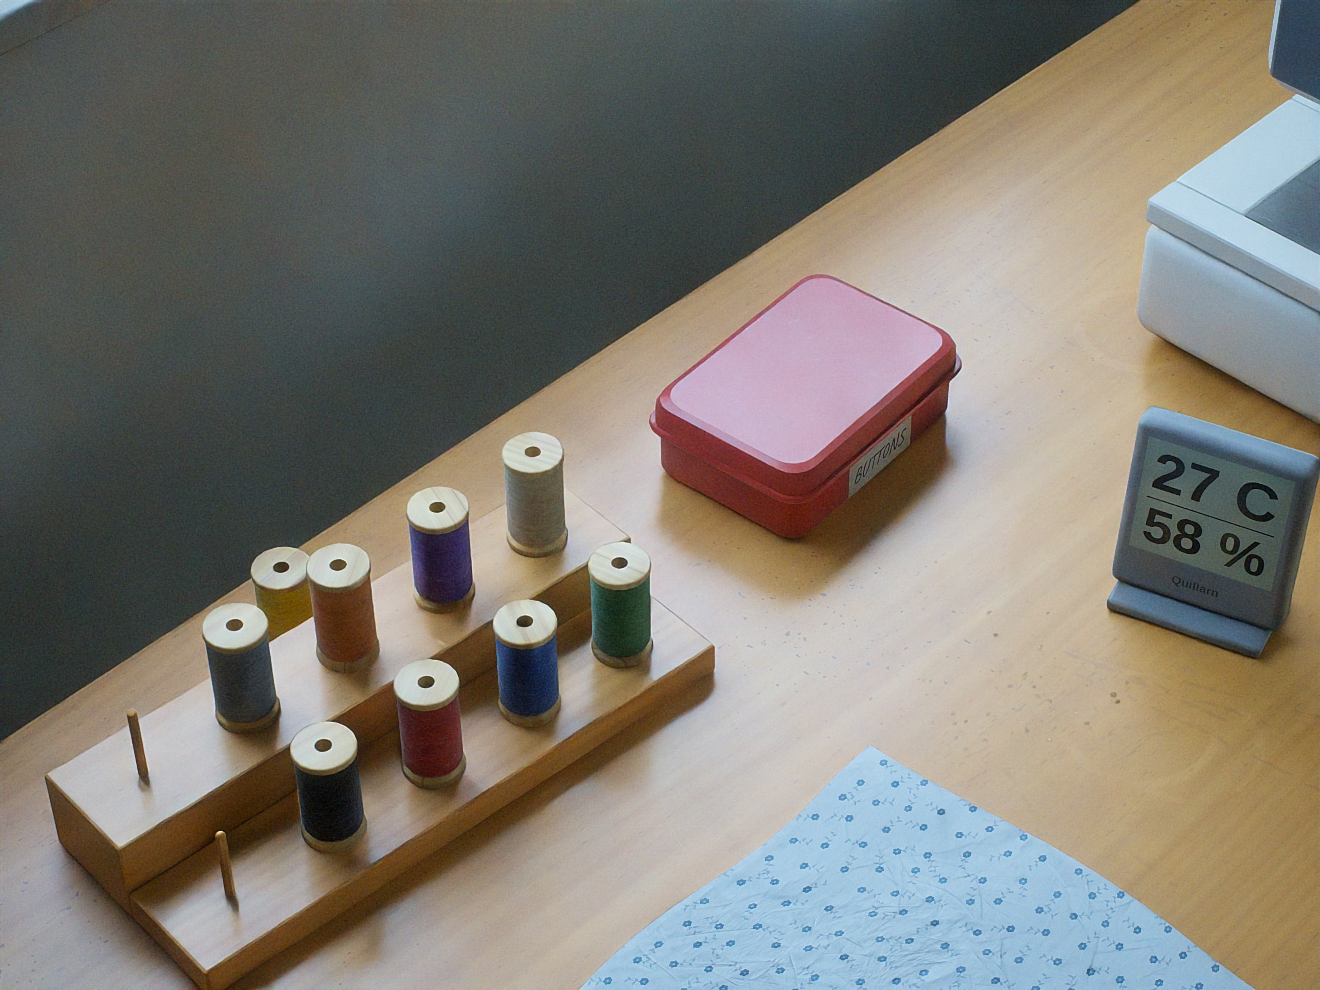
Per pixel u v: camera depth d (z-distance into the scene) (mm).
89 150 1363
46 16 1264
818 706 1274
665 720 1269
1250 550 1277
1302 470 1247
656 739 1261
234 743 1205
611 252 1703
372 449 1628
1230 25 1657
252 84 1420
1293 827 1220
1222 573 1290
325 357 1560
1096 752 1252
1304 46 1299
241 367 1514
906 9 1806
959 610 1316
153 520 1521
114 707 1278
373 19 1461
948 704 1274
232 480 1552
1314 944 1174
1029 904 1191
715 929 1183
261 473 1567
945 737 1259
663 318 1471
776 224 1816
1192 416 1411
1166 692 1277
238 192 1450
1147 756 1250
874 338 1386
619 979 1165
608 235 1693
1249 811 1227
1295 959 1169
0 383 1393
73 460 1455
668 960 1172
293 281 1512
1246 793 1234
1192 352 1426
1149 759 1249
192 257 1448
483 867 1209
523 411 1420
